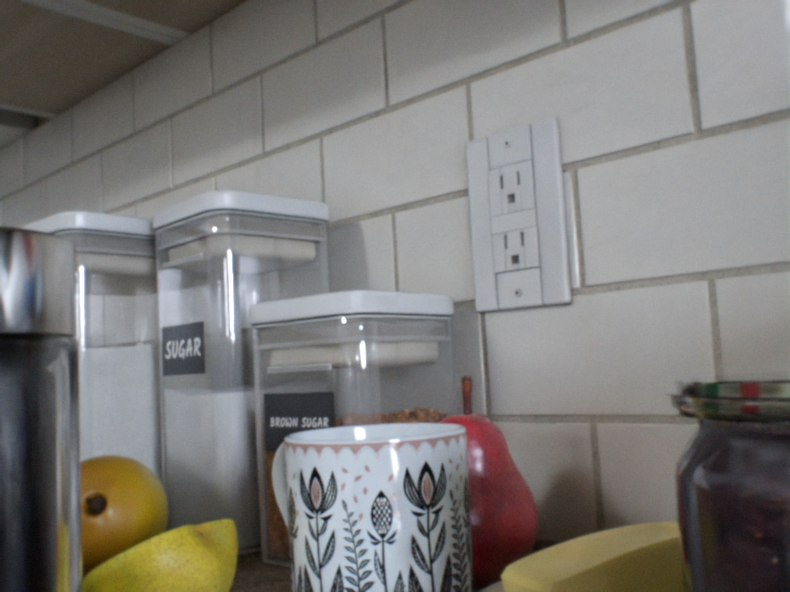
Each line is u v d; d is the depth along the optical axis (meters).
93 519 0.430
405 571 0.310
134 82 0.854
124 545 0.436
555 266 0.473
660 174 0.435
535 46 0.495
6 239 0.143
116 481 0.443
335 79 0.626
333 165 0.624
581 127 0.470
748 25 0.405
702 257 0.417
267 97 0.687
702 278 0.418
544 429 0.481
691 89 0.426
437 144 0.549
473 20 0.530
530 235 0.485
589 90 0.467
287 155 0.665
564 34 0.482
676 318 0.426
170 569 0.332
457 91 0.538
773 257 0.392
